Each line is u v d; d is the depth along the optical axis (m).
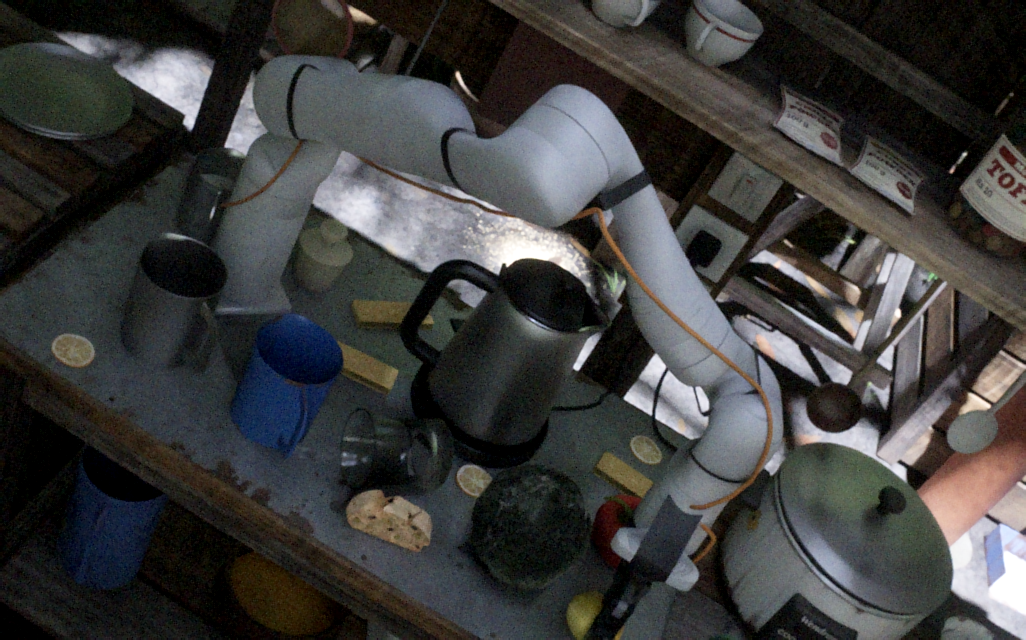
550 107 0.983
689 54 1.260
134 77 3.069
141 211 1.511
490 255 3.184
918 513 1.444
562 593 1.360
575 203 0.979
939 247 1.190
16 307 1.307
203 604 1.717
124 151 1.537
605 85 1.376
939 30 1.282
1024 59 1.267
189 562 1.759
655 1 1.199
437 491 1.391
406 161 1.108
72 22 3.125
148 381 1.318
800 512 1.368
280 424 1.299
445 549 1.333
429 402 1.459
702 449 1.113
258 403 1.286
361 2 1.580
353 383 1.458
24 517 1.707
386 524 1.289
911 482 3.279
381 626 1.337
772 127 1.217
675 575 1.150
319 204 3.023
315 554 1.266
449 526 1.360
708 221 1.541
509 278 1.371
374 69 3.618
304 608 1.739
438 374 1.449
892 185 1.221
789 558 1.359
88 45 3.082
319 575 1.326
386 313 1.558
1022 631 3.010
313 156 1.353
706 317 1.057
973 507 2.994
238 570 1.736
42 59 1.576
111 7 3.255
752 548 1.413
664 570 1.150
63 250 1.402
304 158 1.352
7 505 1.506
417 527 1.286
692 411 3.077
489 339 1.380
